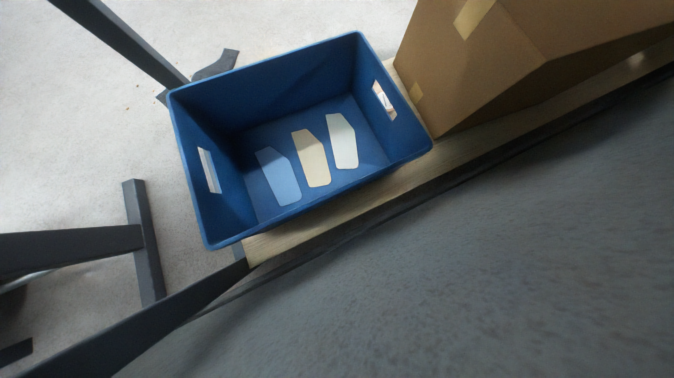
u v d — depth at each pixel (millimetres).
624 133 277
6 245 291
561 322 77
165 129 617
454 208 307
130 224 477
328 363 113
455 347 87
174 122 263
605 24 233
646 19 238
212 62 697
